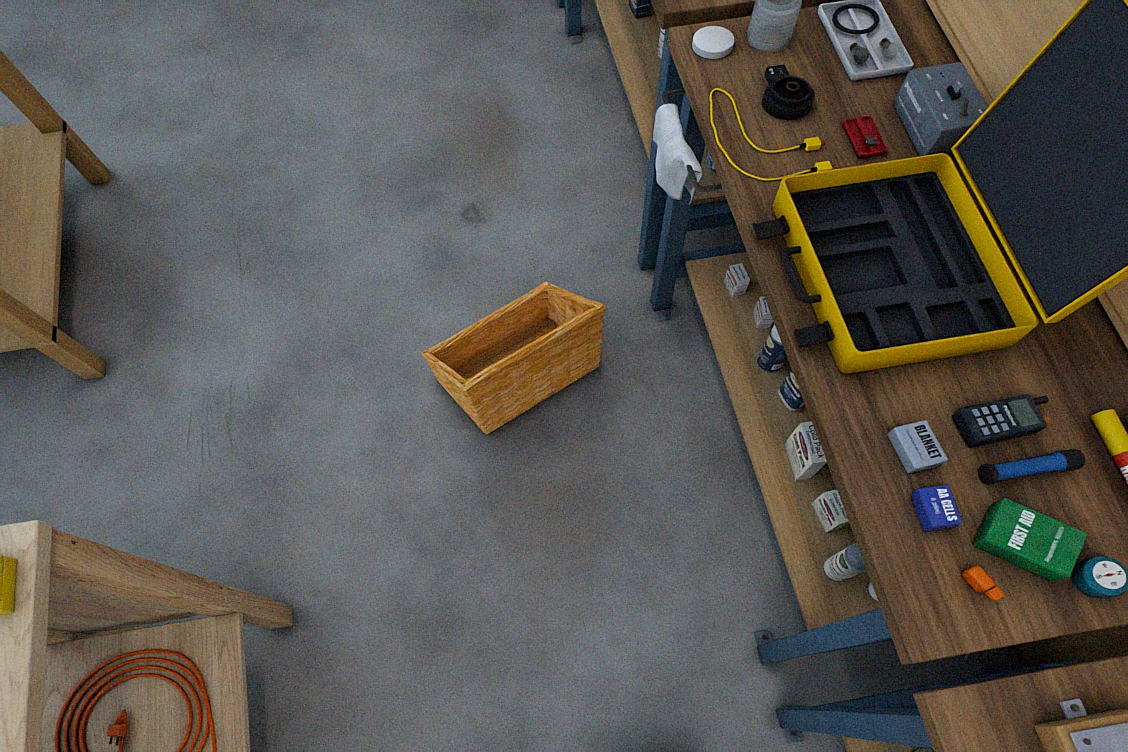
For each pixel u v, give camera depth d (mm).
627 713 1686
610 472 1906
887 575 908
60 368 2068
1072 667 861
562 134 2338
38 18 2601
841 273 1060
